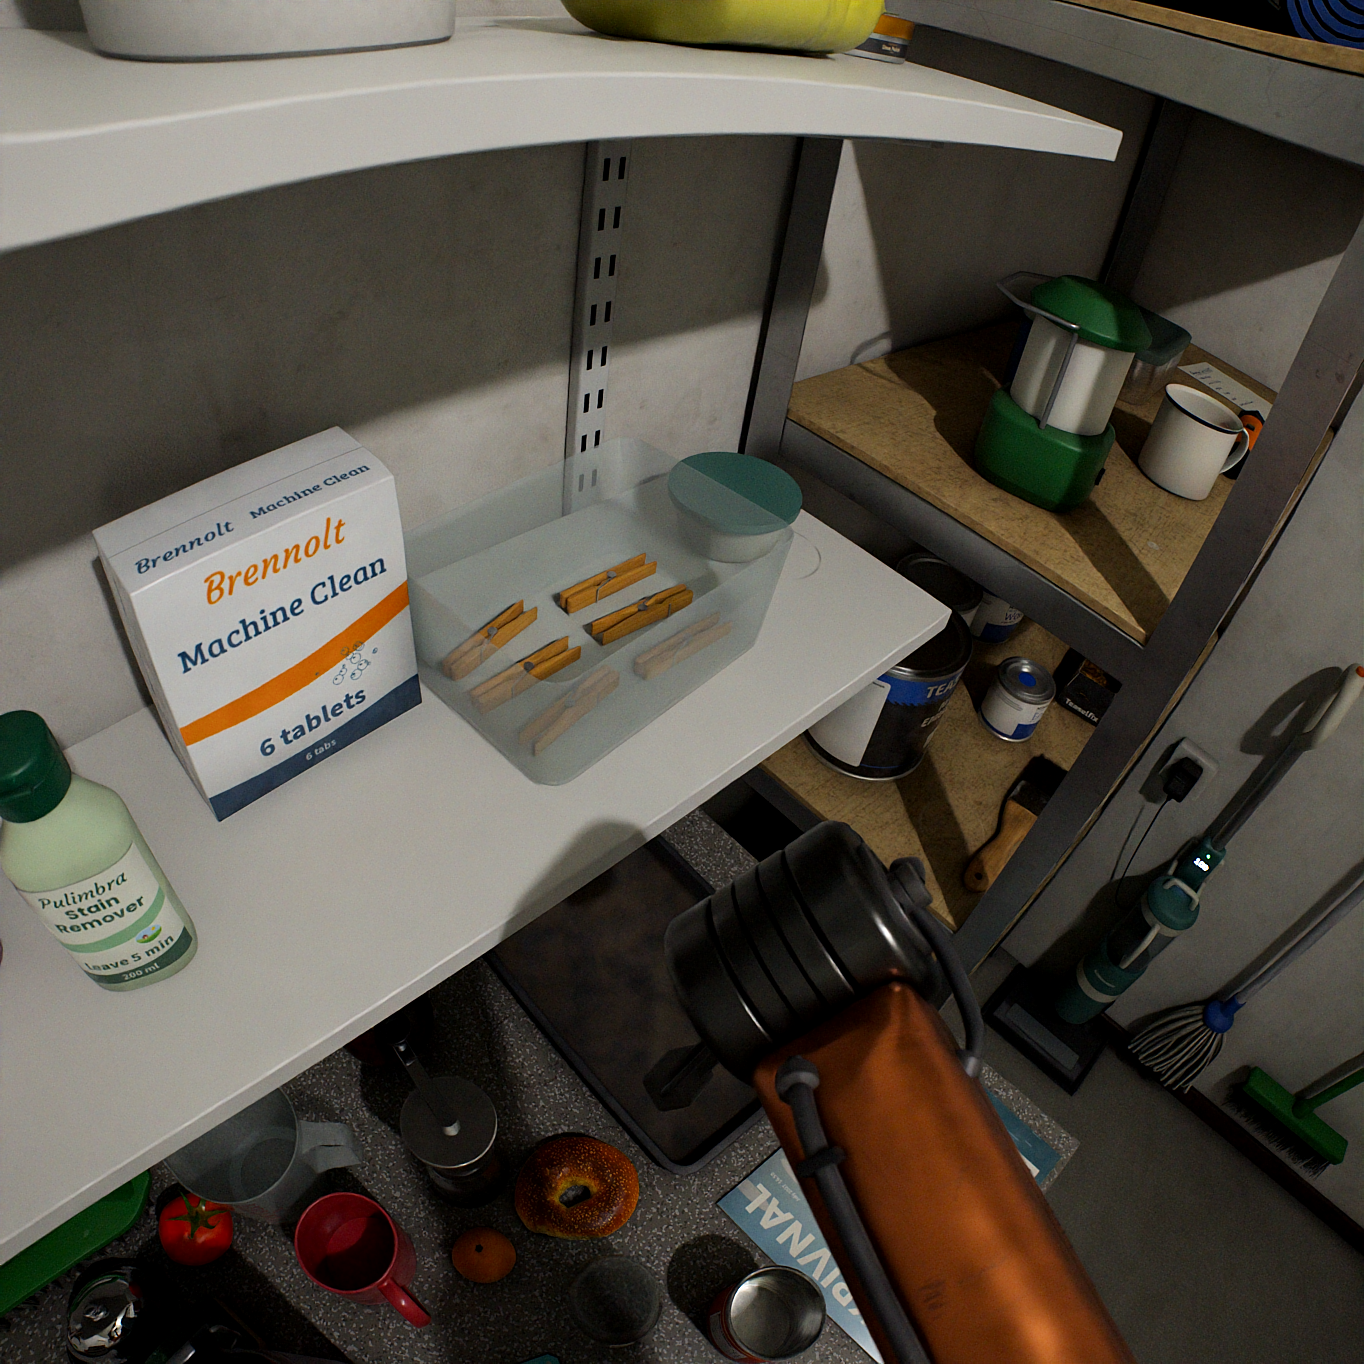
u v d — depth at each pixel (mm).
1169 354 799
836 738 898
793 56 292
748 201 570
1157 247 1055
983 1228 182
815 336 728
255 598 350
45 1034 305
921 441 676
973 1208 186
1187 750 1347
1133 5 356
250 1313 544
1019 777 952
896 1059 216
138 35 171
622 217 490
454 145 161
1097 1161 1556
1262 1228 1443
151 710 445
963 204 760
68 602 385
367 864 402
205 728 364
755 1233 660
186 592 320
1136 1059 1718
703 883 891
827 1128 212
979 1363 162
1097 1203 1488
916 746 895
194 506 342
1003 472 628
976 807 913
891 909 252
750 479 607
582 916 871
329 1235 597
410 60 176
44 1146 273
